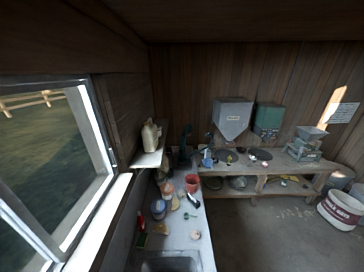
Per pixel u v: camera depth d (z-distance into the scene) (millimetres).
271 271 1482
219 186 2077
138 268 860
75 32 494
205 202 2278
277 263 1542
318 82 1862
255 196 2058
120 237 814
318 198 2316
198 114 2047
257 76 1814
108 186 836
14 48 309
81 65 521
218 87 1871
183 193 1308
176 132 2181
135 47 1182
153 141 1100
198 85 1853
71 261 515
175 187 1464
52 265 491
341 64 1764
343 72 1809
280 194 2047
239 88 1882
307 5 743
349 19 960
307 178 2709
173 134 2211
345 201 1917
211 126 2143
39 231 426
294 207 2171
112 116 770
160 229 1048
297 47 1668
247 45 1649
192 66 1744
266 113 1793
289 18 924
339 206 1809
